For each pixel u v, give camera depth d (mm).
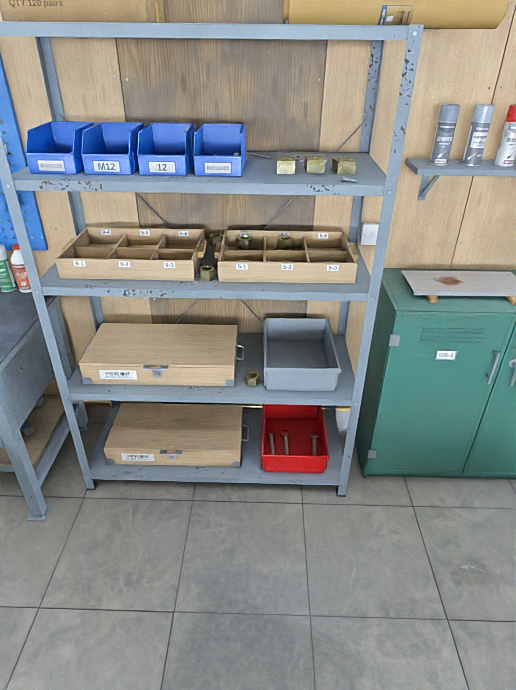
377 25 1208
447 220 1980
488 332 1795
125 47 1672
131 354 1947
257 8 1601
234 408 2386
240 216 1992
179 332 2096
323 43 1651
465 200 1933
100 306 2239
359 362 1775
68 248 1748
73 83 1737
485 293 1828
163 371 1908
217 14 1613
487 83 1705
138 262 1657
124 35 1233
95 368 1904
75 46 1674
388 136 1809
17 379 1931
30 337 2031
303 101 1751
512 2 1575
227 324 2282
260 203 1960
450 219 1978
